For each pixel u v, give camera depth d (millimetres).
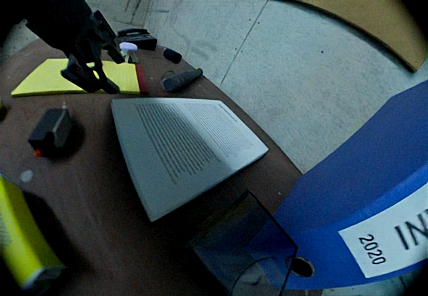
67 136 121
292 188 277
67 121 118
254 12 392
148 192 120
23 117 87
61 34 65
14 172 57
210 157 198
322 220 83
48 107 122
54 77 150
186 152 181
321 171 207
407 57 109
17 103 86
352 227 60
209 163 188
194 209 155
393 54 143
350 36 212
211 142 224
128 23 1149
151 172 136
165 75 400
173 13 777
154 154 153
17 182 56
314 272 80
